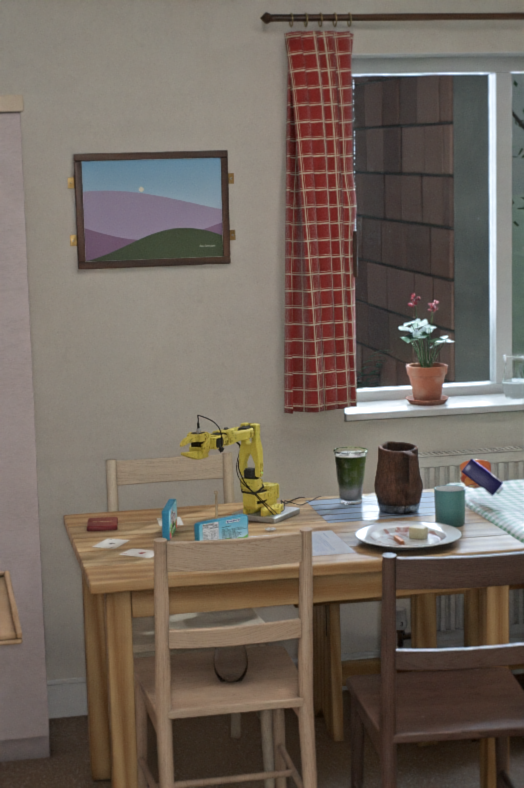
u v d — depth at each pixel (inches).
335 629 181.41
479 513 167.69
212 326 190.03
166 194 186.14
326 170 185.43
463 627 198.43
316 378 187.89
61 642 191.74
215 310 189.82
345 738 183.48
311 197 185.07
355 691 147.17
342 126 184.84
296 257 188.42
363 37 188.81
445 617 197.81
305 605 143.54
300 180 184.59
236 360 191.23
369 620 199.57
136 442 190.13
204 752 180.27
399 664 134.57
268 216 189.53
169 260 187.02
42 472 188.29
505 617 154.80
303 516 167.83
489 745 156.41
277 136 188.37
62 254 185.11
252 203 188.90
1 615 131.82
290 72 183.37
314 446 194.81
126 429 189.65
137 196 185.47
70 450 188.61
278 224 189.92
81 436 188.65
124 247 186.01
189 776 173.46
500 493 175.82
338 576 150.57
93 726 171.51
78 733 187.14
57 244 184.83
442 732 136.52
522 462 196.90
